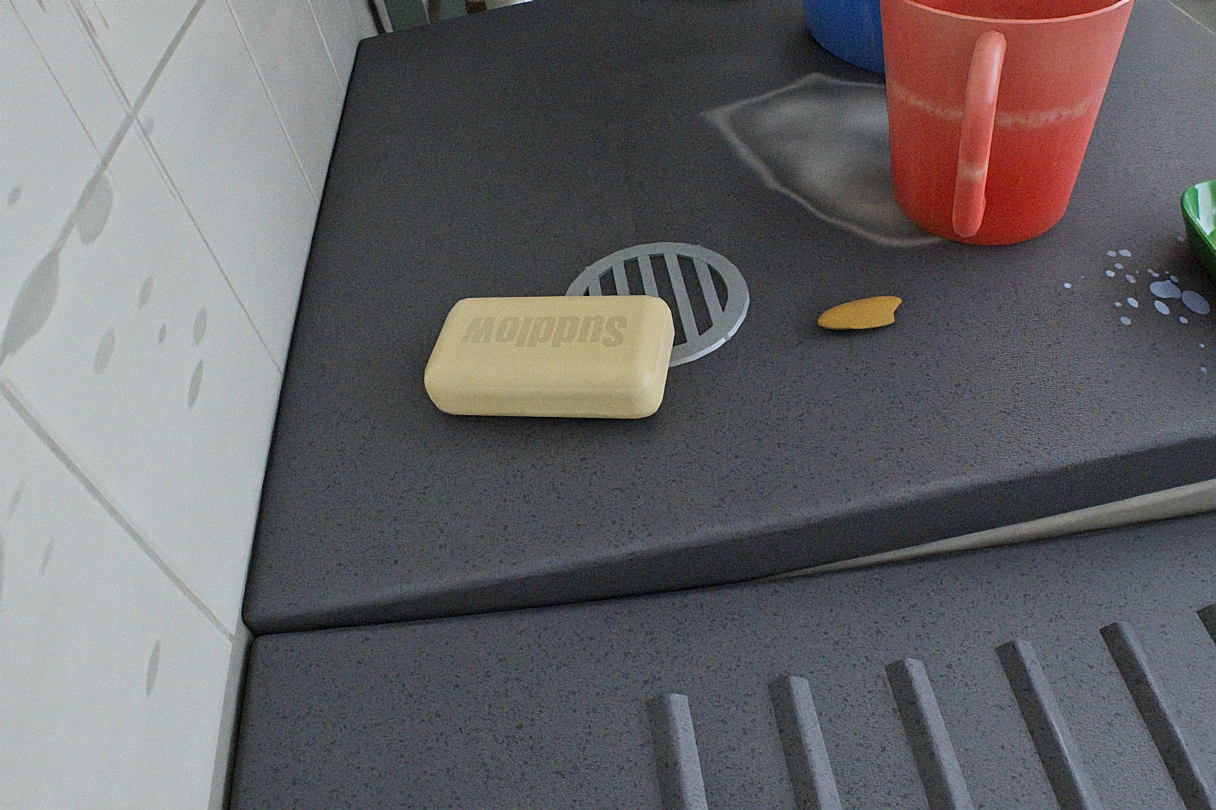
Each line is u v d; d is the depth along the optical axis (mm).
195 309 356
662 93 578
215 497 344
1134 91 506
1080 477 345
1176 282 393
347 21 689
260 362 413
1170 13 566
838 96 544
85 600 249
